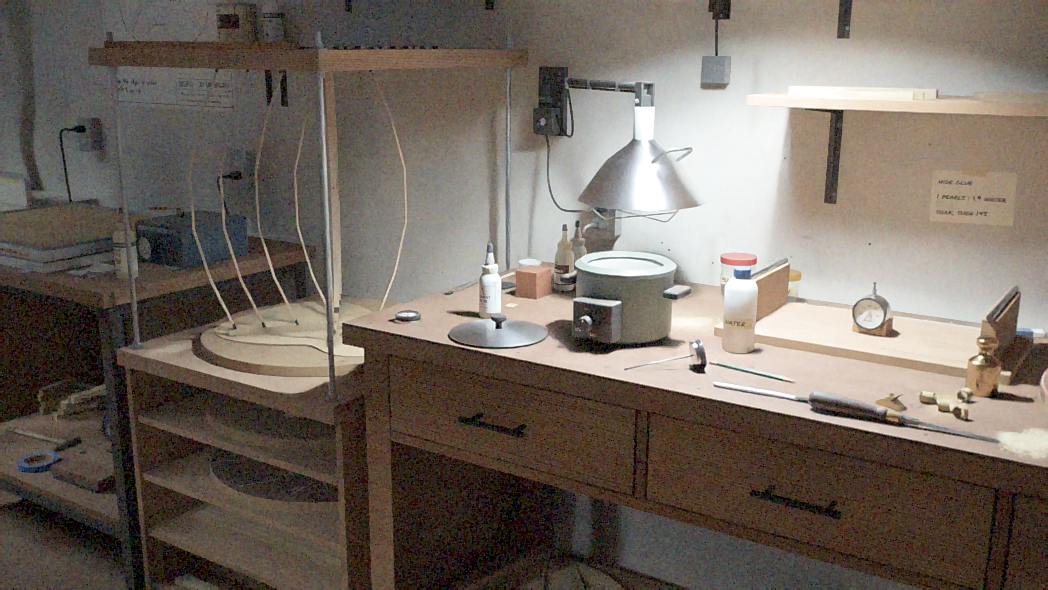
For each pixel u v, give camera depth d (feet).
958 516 4.684
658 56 7.383
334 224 8.433
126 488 8.351
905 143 6.553
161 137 10.680
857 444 4.714
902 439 4.595
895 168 6.618
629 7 7.433
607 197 6.537
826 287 7.031
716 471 5.340
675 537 8.124
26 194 10.849
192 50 6.710
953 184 6.437
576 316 5.871
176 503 8.501
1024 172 6.202
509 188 8.157
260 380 7.157
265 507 7.538
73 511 8.877
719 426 5.094
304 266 9.693
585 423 5.746
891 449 4.629
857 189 6.781
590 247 8.026
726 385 5.221
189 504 8.618
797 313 6.462
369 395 6.661
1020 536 4.549
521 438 6.024
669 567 8.213
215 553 7.897
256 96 9.770
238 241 9.125
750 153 7.143
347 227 9.447
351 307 8.780
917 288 6.692
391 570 6.877
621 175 6.555
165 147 10.677
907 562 4.863
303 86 9.401
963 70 6.277
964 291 6.533
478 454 6.241
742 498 5.287
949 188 6.455
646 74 7.464
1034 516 4.498
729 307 5.785
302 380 7.160
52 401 10.934
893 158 6.613
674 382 5.323
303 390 6.955
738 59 7.056
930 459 4.540
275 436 7.410
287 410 6.894
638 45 7.453
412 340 6.132
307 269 9.855
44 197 11.510
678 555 8.142
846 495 4.966
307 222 9.726
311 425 7.668
